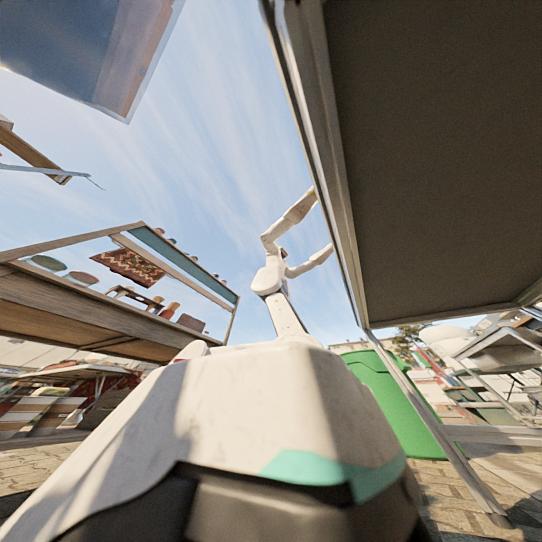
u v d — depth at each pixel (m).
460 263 0.572
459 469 0.479
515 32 0.218
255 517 0.106
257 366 0.206
